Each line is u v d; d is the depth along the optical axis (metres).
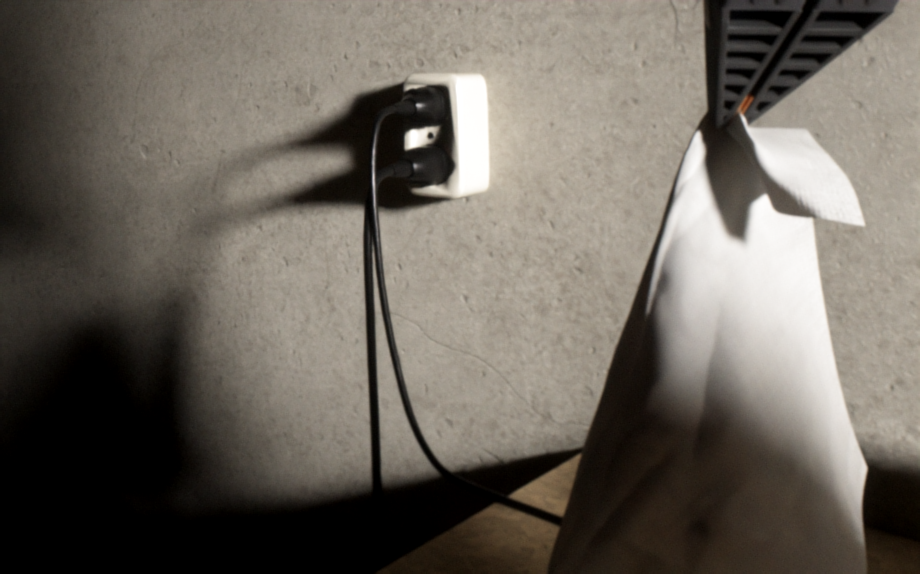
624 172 0.780
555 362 0.826
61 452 1.416
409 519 0.943
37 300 1.465
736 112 0.415
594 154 0.799
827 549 0.384
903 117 0.636
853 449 0.447
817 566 0.380
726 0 0.370
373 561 0.977
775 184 0.393
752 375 0.402
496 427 0.869
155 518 1.248
